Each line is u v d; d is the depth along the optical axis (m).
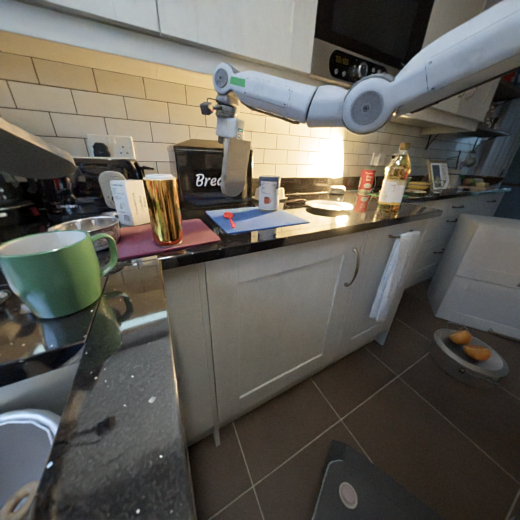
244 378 0.747
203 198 0.813
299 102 0.452
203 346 0.587
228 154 0.553
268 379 0.826
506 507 0.691
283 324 0.738
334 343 0.966
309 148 1.200
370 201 1.091
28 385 0.219
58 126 0.701
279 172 1.165
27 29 0.409
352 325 0.986
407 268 0.955
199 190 0.794
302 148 1.178
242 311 0.619
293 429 0.874
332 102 0.417
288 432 0.864
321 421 0.904
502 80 1.524
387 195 0.825
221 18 0.526
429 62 0.319
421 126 1.573
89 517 0.116
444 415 0.939
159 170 0.887
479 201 1.806
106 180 0.604
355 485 0.570
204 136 0.920
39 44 0.550
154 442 0.147
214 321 0.572
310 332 0.844
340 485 0.567
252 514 0.662
